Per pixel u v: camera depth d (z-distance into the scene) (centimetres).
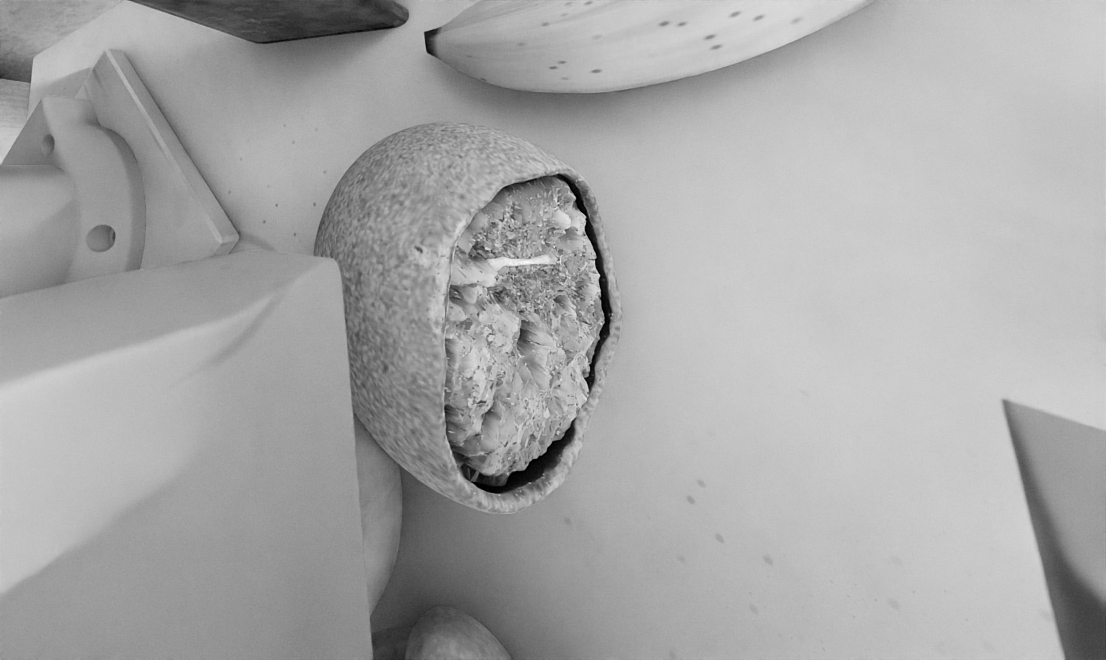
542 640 11.1
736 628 9.5
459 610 11.3
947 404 8.9
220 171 21.3
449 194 9.0
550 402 9.6
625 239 12.3
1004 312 8.8
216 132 22.1
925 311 9.3
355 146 17.7
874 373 9.4
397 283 8.5
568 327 10.0
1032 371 8.5
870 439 9.2
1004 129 9.4
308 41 20.4
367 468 11.4
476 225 9.0
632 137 12.8
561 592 11.1
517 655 11.3
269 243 18.6
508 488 9.0
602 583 10.8
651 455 10.9
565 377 9.8
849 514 9.1
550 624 11.1
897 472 9.0
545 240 10.1
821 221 10.4
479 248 9.0
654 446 10.9
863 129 10.4
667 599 10.2
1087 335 8.3
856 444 9.3
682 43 10.5
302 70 20.2
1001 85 9.5
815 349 10.0
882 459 9.1
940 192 9.6
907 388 9.2
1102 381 8.1
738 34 10.0
